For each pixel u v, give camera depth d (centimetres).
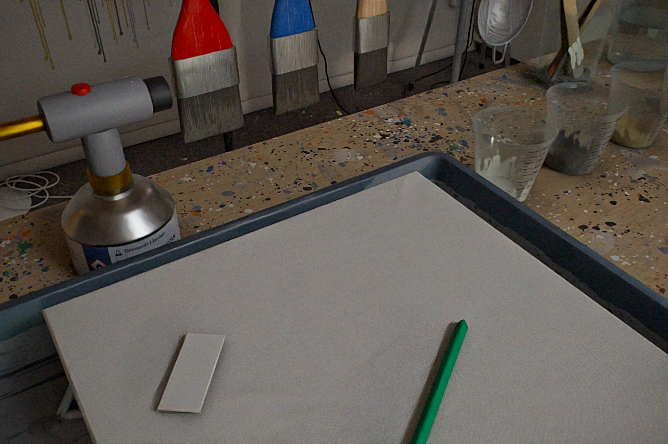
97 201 49.4
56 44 201.7
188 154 229.5
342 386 35.0
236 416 33.4
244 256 43.6
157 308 39.6
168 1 214.3
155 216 50.3
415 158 58.6
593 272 47.6
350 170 66.0
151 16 213.8
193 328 38.3
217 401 34.1
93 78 213.8
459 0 282.1
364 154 68.6
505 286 41.5
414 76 268.1
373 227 46.4
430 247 44.6
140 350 36.9
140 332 38.0
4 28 191.2
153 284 41.3
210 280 41.7
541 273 42.5
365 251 44.2
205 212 59.9
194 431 32.6
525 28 274.8
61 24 199.5
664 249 56.2
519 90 81.4
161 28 217.8
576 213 60.4
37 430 40.7
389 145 70.1
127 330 38.1
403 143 70.5
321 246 44.6
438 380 34.6
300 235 45.5
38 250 55.3
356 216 47.4
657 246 56.6
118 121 46.3
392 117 75.3
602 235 57.7
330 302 40.2
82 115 44.6
